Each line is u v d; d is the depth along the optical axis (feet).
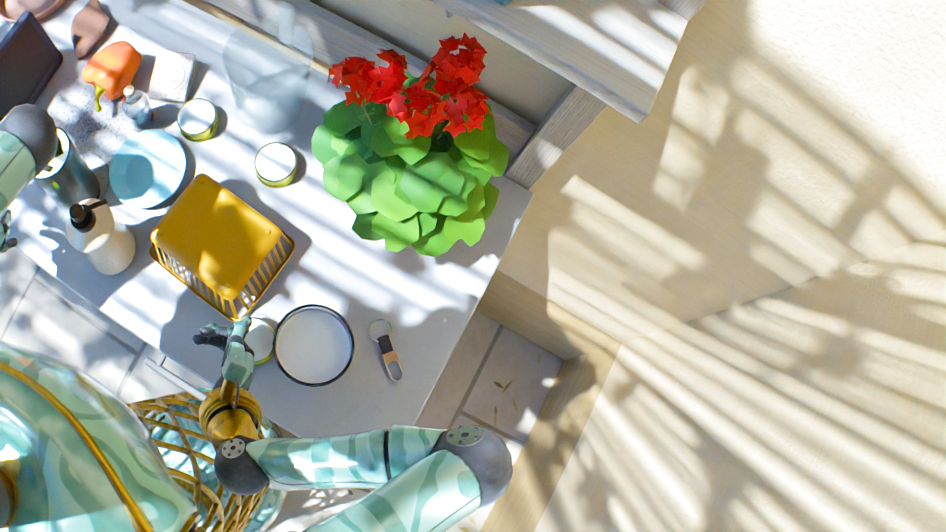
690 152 2.602
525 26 1.627
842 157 2.124
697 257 3.319
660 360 4.151
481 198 2.570
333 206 2.951
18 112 1.552
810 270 2.867
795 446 2.413
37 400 1.121
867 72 1.725
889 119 1.829
